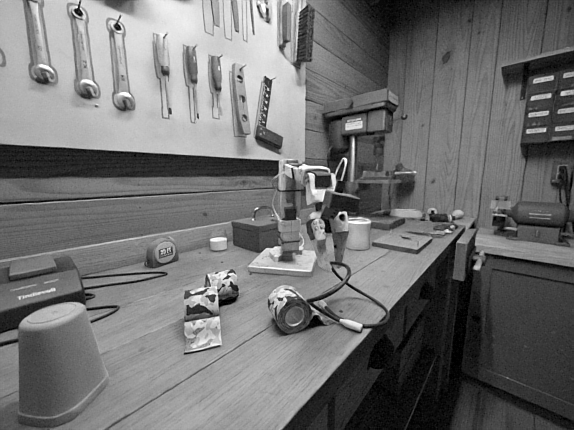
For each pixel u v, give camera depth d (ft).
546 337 3.531
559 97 4.167
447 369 4.216
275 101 3.191
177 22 2.213
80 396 0.807
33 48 1.583
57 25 1.653
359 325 1.210
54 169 1.794
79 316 0.820
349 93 4.740
